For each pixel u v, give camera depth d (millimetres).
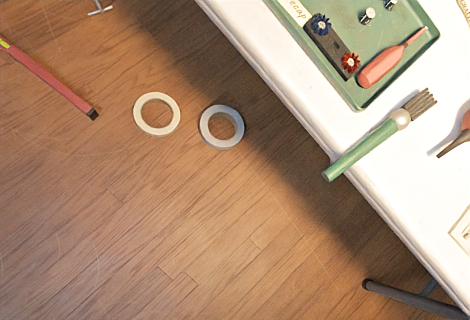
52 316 964
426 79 486
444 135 495
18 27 953
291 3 423
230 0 403
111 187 1014
